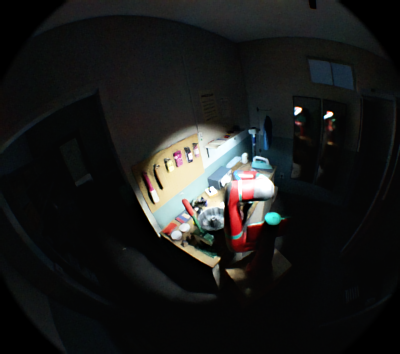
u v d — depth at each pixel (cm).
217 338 81.2
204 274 113.7
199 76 120.9
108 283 138.0
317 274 110.5
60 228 128.8
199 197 156.1
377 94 52.5
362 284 54.4
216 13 69.1
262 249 73.6
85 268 107.1
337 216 167.6
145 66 78.3
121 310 92.3
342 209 172.4
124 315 94.3
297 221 193.2
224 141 147.5
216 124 157.7
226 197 67.1
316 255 133.4
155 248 206.0
